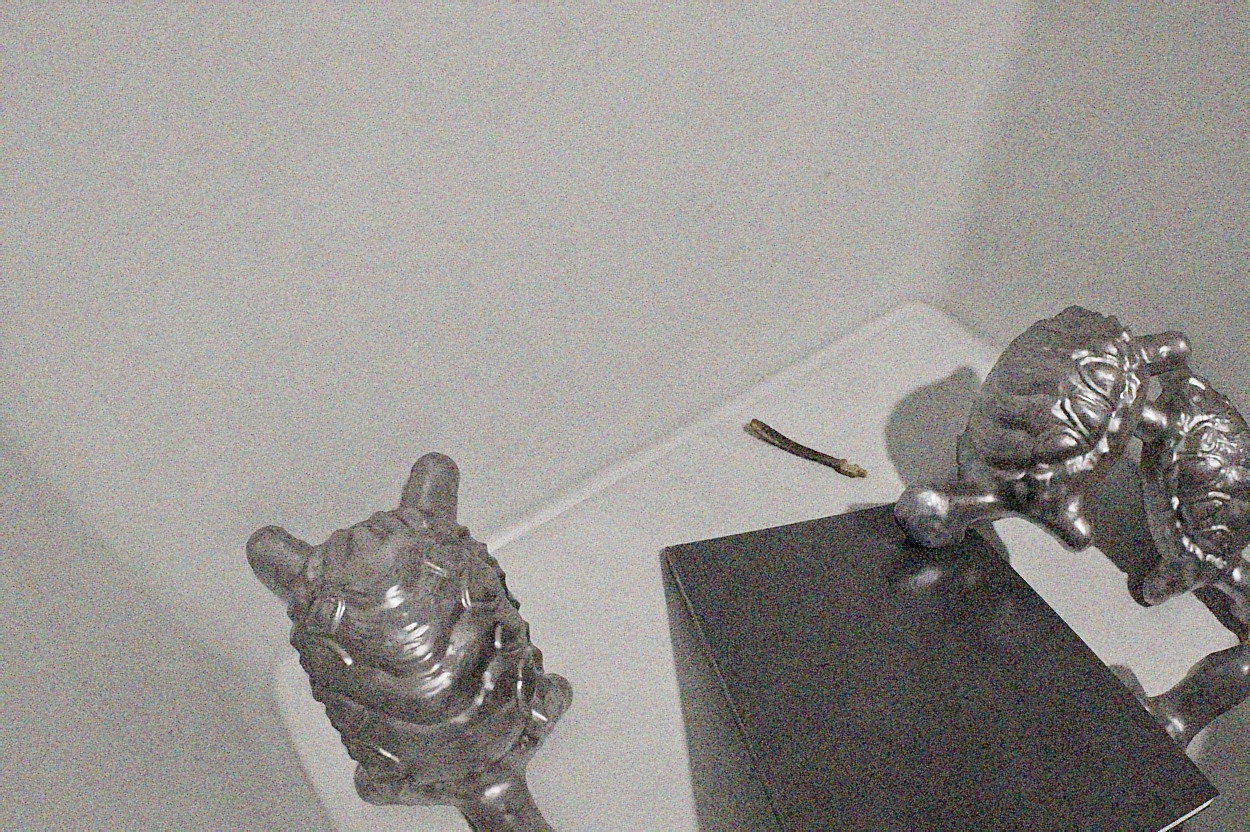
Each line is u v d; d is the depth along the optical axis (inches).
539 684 11.07
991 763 9.24
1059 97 14.13
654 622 13.83
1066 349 12.30
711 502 15.72
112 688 6.31
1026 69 14.46
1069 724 9.58
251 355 9.06
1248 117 10.56
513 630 10.45
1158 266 13.94
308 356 9.67
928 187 17.13
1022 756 9.24
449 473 11.23
